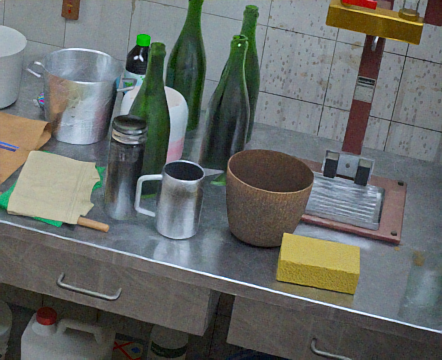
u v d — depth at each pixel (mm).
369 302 1821
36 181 2046
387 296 1842
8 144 2179
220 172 1924
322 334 1845
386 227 2028
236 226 1937
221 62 2385
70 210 1960
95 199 2029
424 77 2262
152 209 2020
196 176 1952
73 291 1915
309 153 2294
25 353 2286
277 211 1881
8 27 2392
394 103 2306
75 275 1944
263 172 2018
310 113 2373
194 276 1856
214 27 2355
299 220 1938
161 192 1911
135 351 2662
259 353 2338
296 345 1870
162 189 1907
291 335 1864
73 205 1983
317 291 1835
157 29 2396
